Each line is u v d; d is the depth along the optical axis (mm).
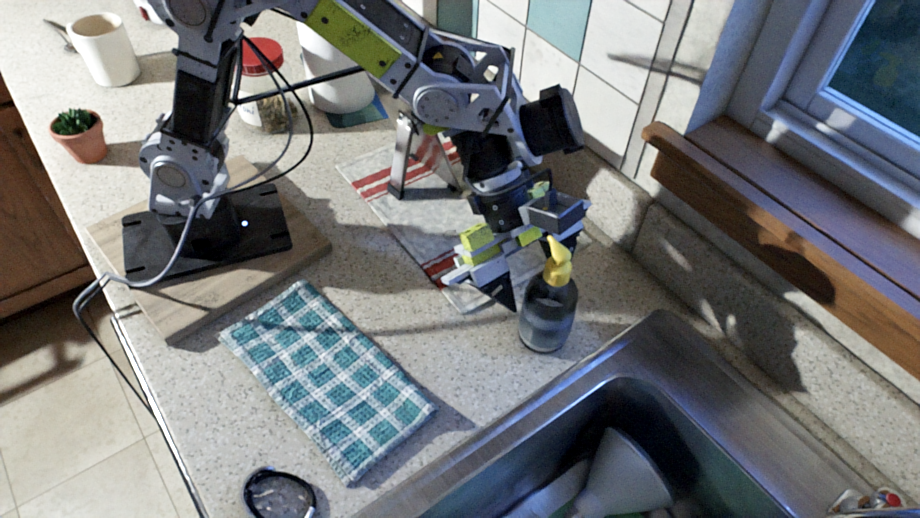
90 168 965
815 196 681
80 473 1577
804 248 640
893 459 676
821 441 720
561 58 846
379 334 791
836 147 707
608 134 837
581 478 871
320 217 917
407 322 805
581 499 788
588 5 765
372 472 679
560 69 857
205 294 799
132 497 1544
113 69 1071
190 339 777
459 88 593
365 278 848
